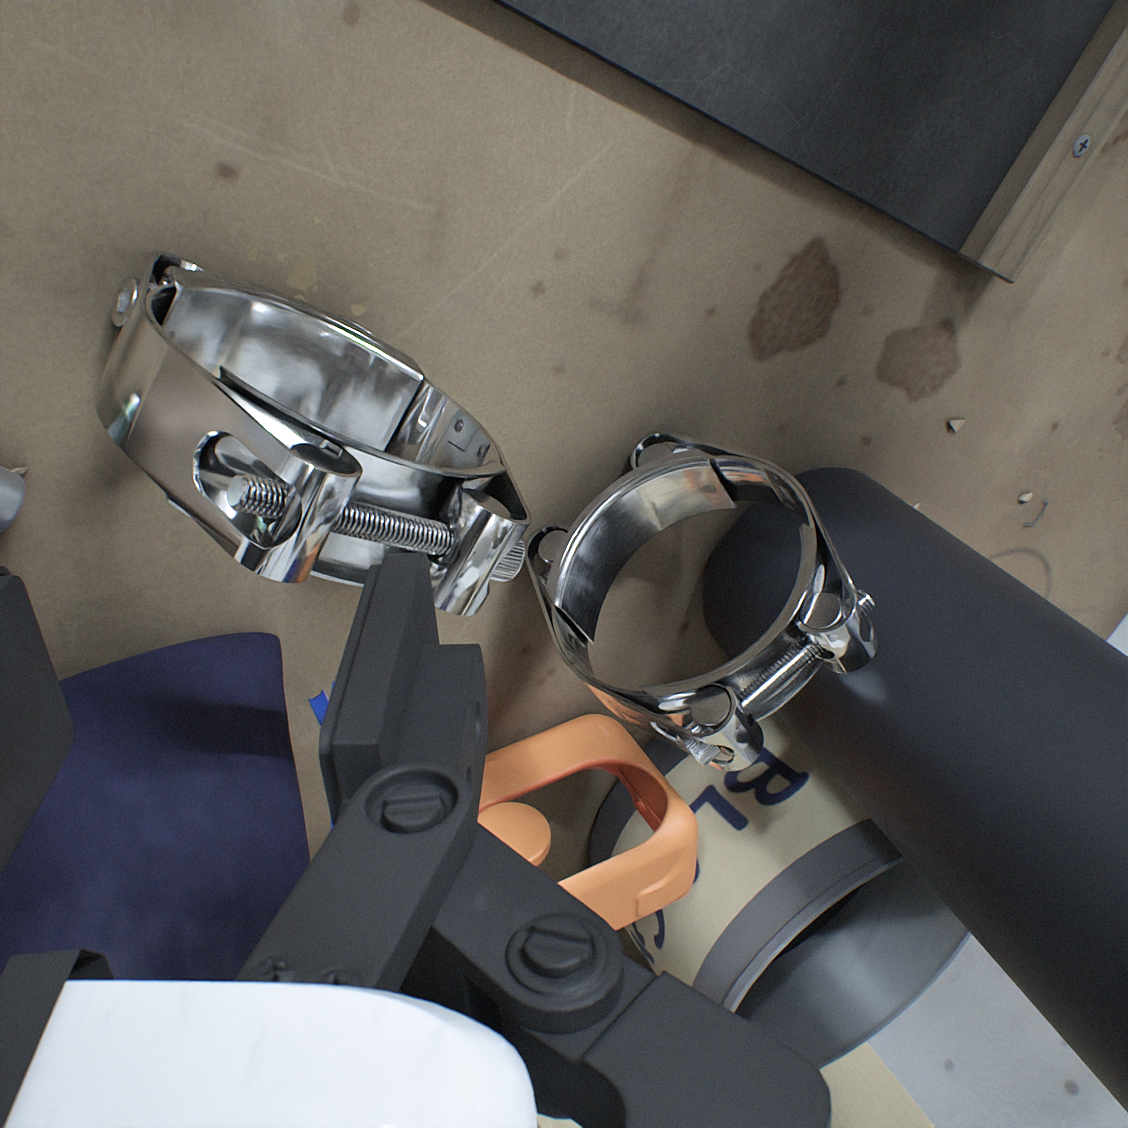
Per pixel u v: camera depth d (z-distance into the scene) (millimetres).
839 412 372
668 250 305
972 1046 589
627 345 316
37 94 217
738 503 373
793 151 301
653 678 402
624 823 417
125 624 289
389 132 252
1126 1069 263
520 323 295
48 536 267
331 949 109
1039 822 280
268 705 288
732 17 271
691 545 373
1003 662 304
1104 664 301
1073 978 271
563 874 443
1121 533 501
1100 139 341
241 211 246
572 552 325
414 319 280
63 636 283
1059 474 452
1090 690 293
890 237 340
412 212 265
